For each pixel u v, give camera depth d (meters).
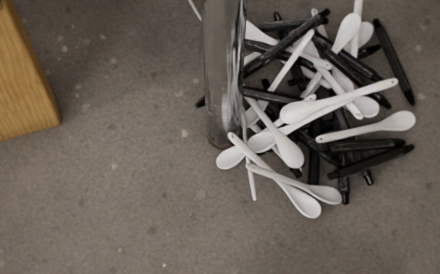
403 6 1.140
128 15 1.137
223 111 0.962
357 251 1.035
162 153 1.076
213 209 1.053
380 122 1.071
